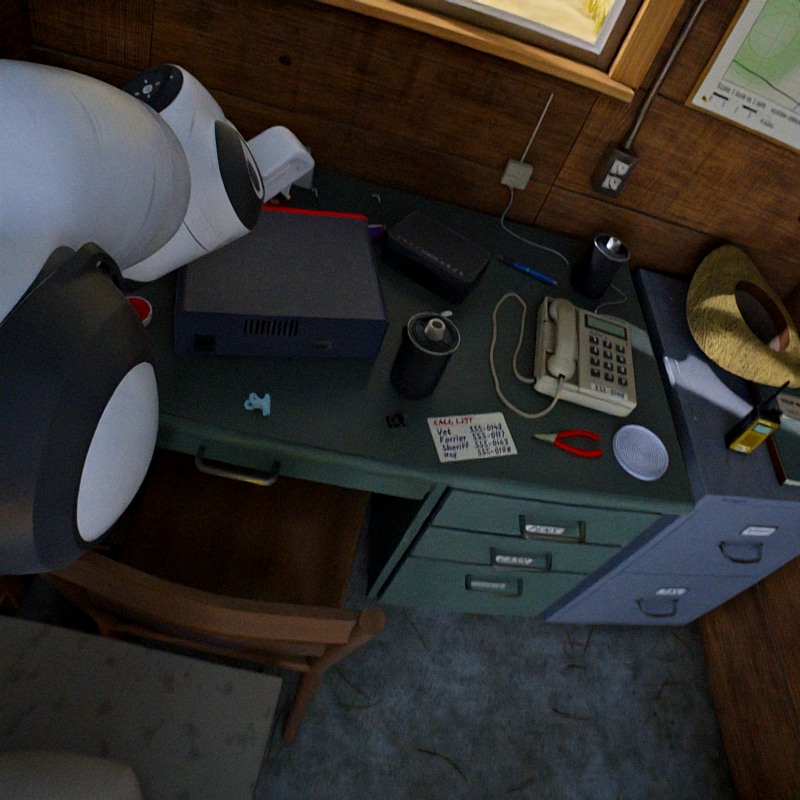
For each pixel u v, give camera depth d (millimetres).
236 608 500
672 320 1384
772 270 1562
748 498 1053
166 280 914
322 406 859
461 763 1141
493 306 1154
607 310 1272
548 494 893
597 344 1109
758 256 1527
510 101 1228
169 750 561
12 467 148
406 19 1058
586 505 961
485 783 1125
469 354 1041
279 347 871
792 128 1272
